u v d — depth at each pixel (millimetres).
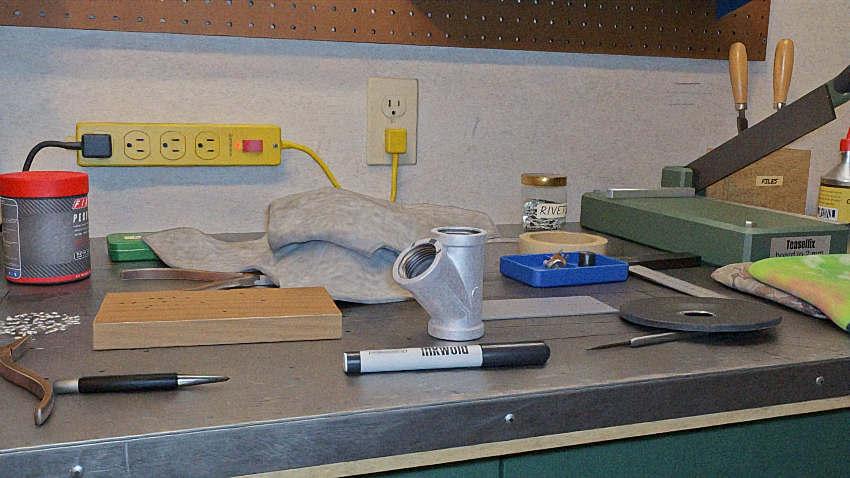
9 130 959
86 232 780
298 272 769
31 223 741
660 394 551
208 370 539
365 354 539
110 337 574
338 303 718
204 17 990
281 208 818
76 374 525
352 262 756
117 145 975
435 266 586
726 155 1100
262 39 1040
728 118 1305
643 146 1259
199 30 990
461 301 610
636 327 667
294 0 1023
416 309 704
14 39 946
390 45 1098
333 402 489
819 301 692
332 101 1084
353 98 1093
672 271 888
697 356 595
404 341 613
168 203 1033
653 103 1253
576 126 1214
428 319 674
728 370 567
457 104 1144
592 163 1233
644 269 862
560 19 1151
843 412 710
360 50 1085
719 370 565
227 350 581
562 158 1215
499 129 1172
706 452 664
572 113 1208
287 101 1064
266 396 496
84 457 428
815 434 702
